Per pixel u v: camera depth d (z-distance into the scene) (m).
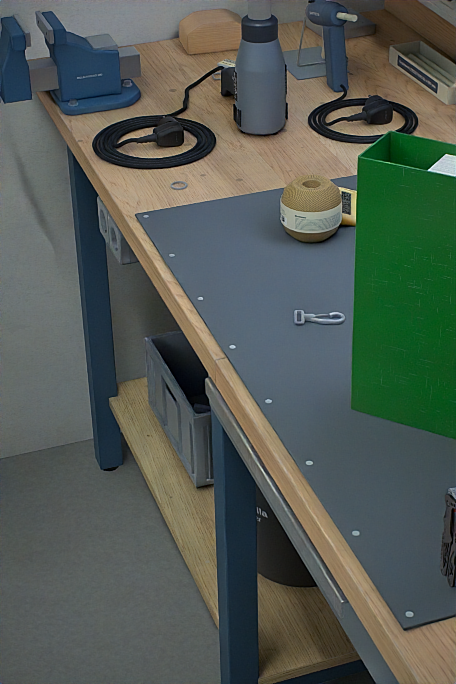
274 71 2.233
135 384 2.961
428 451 1.556
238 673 2.221
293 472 1.536
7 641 2.594
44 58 2.618
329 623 2.343
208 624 2.620
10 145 2.713
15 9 2.583
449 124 2.319
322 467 1.535
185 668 2.526
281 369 1.702
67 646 2.580
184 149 2.259
